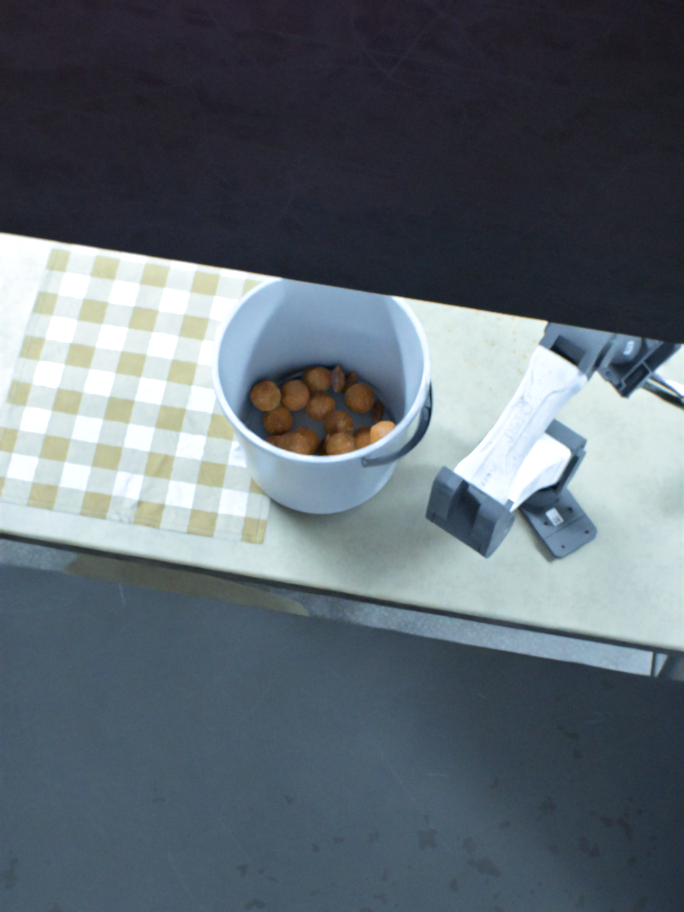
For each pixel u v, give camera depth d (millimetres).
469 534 2286
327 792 604
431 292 818
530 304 812
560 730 611
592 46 643
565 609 2562
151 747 609
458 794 603
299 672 618
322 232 789
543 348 2228
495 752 608
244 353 2544
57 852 596
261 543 2597
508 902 590
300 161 743
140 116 734
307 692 616
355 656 621
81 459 2644
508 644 3328
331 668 619
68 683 617
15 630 624
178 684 617
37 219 822
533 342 2713
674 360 2702
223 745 609
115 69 707
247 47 680
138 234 819
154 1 665
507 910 589
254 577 2588
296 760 607
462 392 2683
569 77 661
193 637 623
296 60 682
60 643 622
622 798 603
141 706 614
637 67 649
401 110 699
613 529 2605
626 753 608
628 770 606
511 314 823
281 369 2655
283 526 2607
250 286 2746
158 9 668
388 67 676
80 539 2600
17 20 689
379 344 2573
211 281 2749
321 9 652
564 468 2496
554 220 748
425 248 786
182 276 2752
